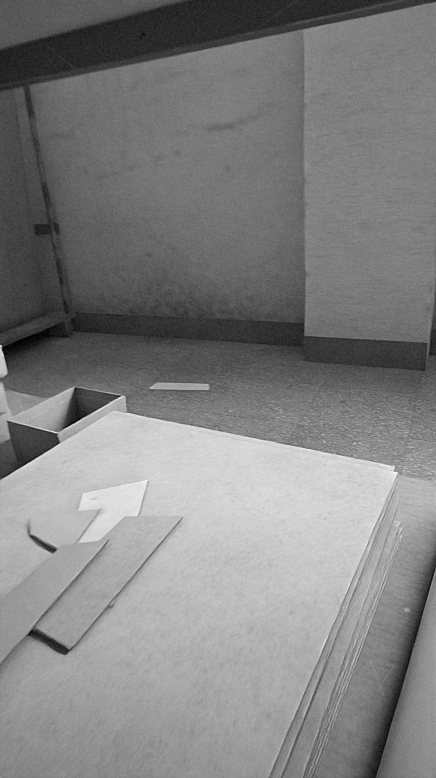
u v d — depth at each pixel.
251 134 1.591
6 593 0.391
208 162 1.675
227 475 0.520
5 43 0.642
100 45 0.595
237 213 1.701
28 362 1.826
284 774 0.290
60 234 2.007
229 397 1.431
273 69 1.499
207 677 0.315
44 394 1.542
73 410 0.818
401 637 0.420
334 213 1.450
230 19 0.514
